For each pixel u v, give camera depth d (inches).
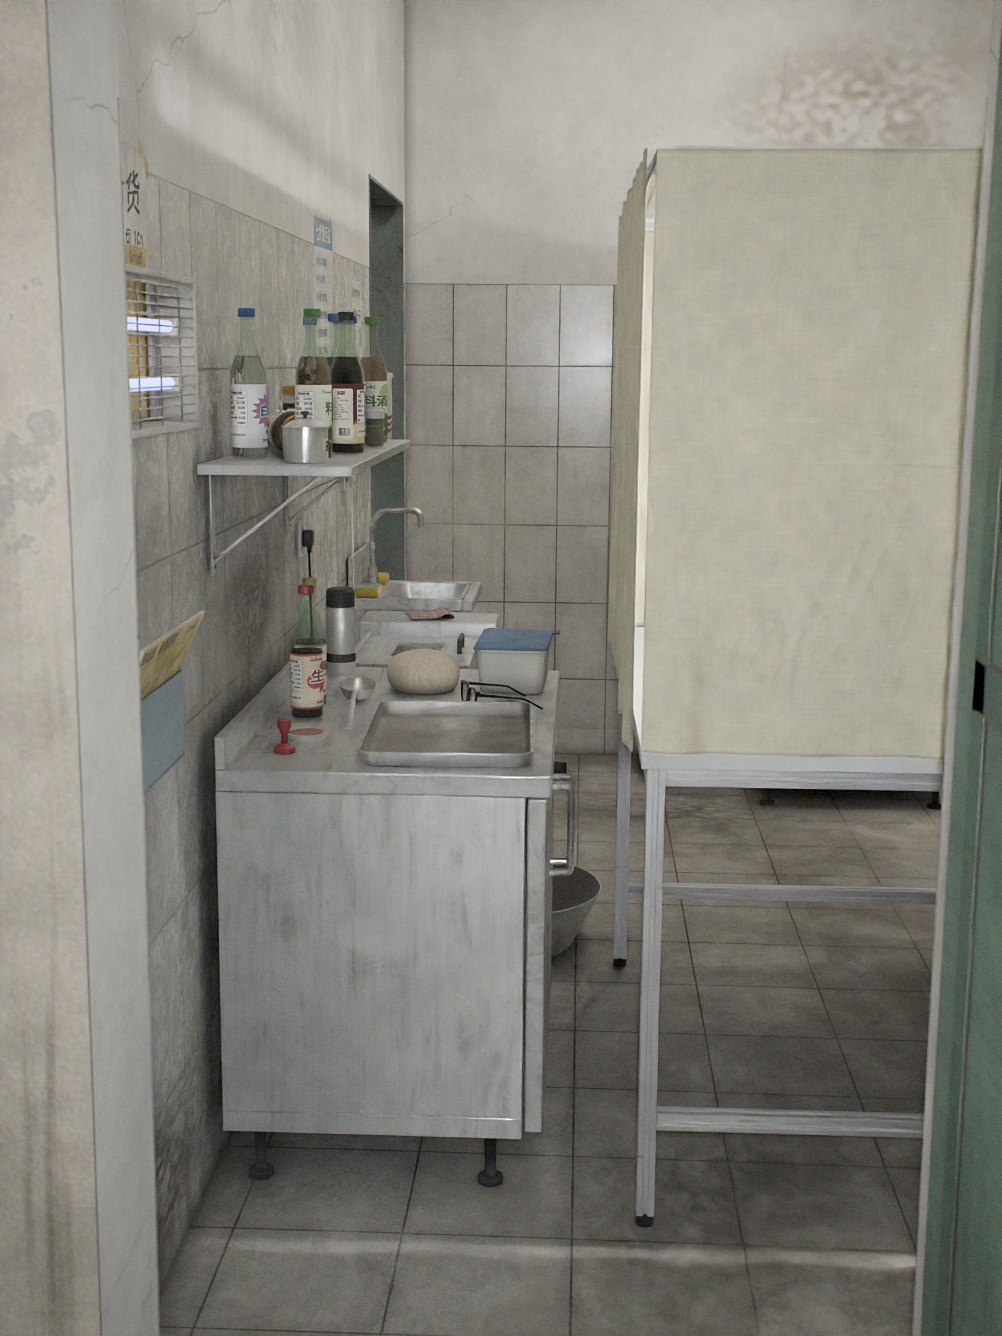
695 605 104.94
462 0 231.57
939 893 74.47
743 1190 119.51
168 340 93.23
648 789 108.40
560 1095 134.51
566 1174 121.55
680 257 100.90
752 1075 138.63
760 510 103.65
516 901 114.38
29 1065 68.76
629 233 124.39
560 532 244.85
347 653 147.60
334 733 125.00
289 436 111.72
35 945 67.75
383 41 209.28
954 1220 62.87
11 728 66.06
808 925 175.54
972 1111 60.78
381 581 195.17
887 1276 108.62
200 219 111.91
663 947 168.53
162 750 92.61
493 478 243.85
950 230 100.18
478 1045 116.52
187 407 93.88
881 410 102.31
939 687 105.06
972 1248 60.70
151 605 100.71
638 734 112.75
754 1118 112.46
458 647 162.11
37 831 66.82
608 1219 115.30
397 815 113.65
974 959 60.63
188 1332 101.75
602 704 249.43
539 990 115.69
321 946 115.73
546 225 236.68
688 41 231.07
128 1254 75.18
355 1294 105.91
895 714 105.96
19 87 61.39
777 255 100.74
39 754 66.20
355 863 114.45
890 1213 116.58
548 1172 121.83
